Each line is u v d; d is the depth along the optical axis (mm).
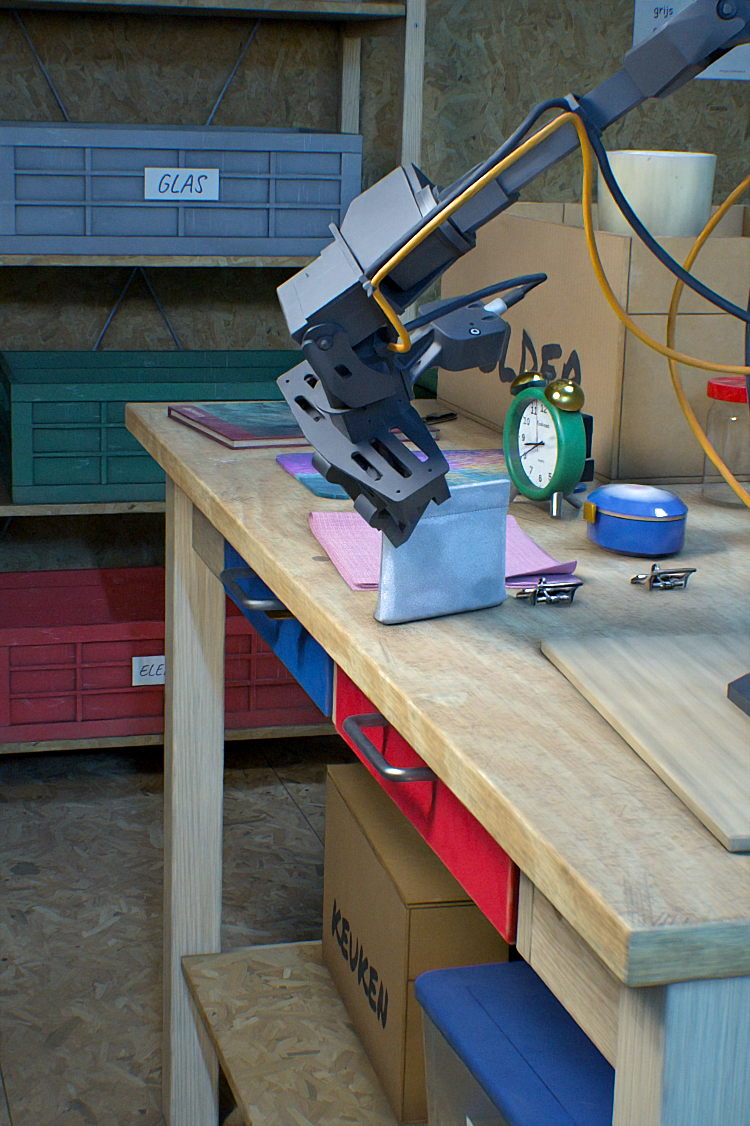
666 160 1879
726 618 1442
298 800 3572
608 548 1629
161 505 3373
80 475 3343
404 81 3315
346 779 2274
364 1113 2020
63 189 3223
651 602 1480
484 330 1292
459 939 1965
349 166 3334
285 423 2127
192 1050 2408
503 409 2162
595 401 1929
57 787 3600
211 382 3354
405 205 1195
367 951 2125
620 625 1414
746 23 1091
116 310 3731
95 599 3784
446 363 1291
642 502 1610
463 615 1428
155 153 3250
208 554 2169
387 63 3759
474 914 1962
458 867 1329
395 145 3799
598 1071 1688
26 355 3649
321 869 3264
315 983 2307
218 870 2363
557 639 1339
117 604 3798
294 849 3345
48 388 3287
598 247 1908
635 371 1885
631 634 1392
